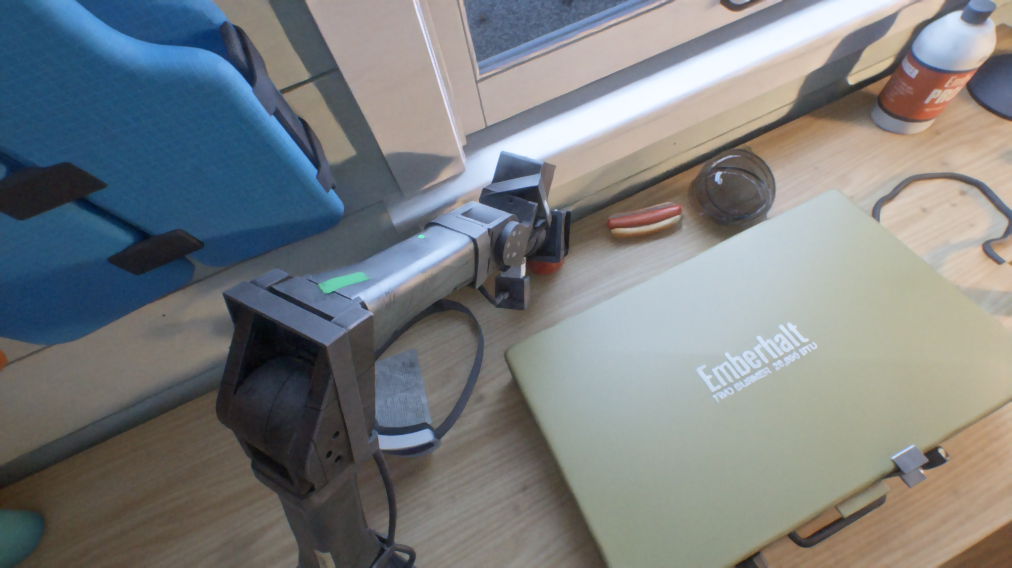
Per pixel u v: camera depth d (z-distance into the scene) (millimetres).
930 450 513
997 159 751
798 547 524
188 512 633
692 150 827
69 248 366
